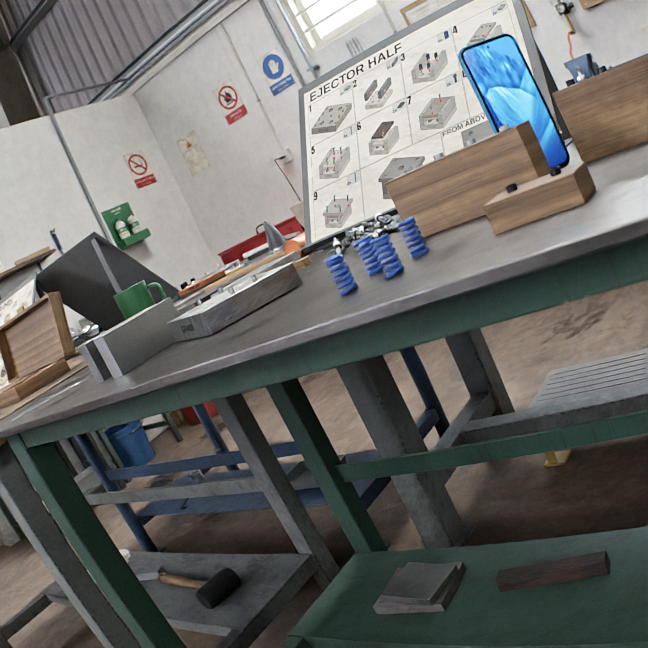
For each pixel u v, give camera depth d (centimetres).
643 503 137.5
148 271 182.4
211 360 52.9
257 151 448.0
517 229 44.8
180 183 496.6
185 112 465.9
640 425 101.9
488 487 180.9
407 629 112.0
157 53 453.0
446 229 61.7
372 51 106.1
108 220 442.3
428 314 47.3
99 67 512.7
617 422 103.9
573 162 67.1
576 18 307.5
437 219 62.0
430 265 47.2
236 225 484.7
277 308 64.0
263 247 206.1
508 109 63.3
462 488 187.6
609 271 39.1
